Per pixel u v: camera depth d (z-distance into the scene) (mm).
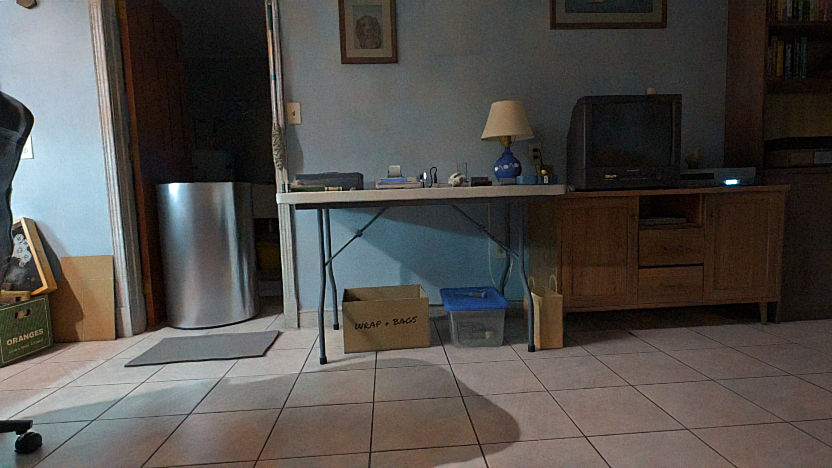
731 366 1791
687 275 2205
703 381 1663
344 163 2484
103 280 2414
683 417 1410
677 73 2572
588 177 2115
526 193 1917
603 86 2548
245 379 1825
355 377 1808
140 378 1874
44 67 2330
